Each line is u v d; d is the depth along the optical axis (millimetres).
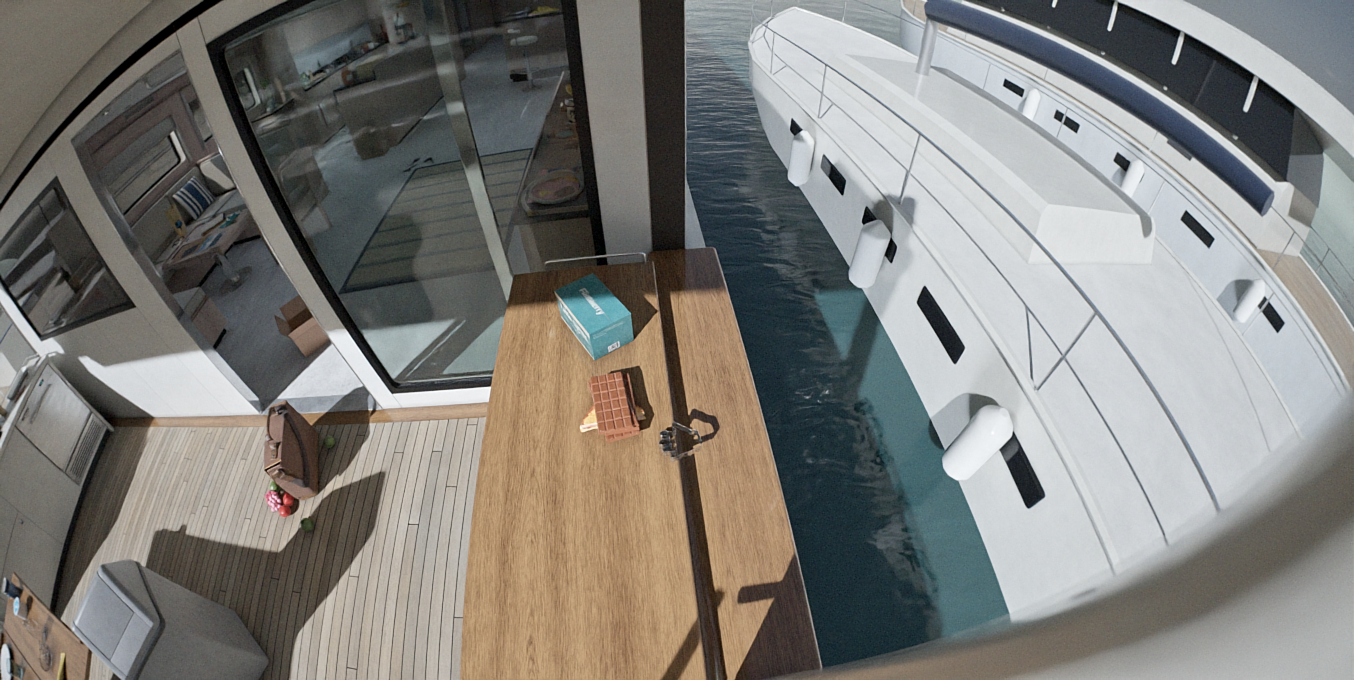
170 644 732
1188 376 1868
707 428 1082
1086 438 1691
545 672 668
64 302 1588
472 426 2023
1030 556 1850
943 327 2661
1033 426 1888
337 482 1794
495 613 738
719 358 1229
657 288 1427
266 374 2250
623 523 867
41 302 1304
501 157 4006
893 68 4659
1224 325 2183
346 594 1444
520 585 778
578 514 881
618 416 969
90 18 285
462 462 1894
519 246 2977
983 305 2343
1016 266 2607
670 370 1205
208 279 3059
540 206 1684
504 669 667
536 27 5343
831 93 4919
